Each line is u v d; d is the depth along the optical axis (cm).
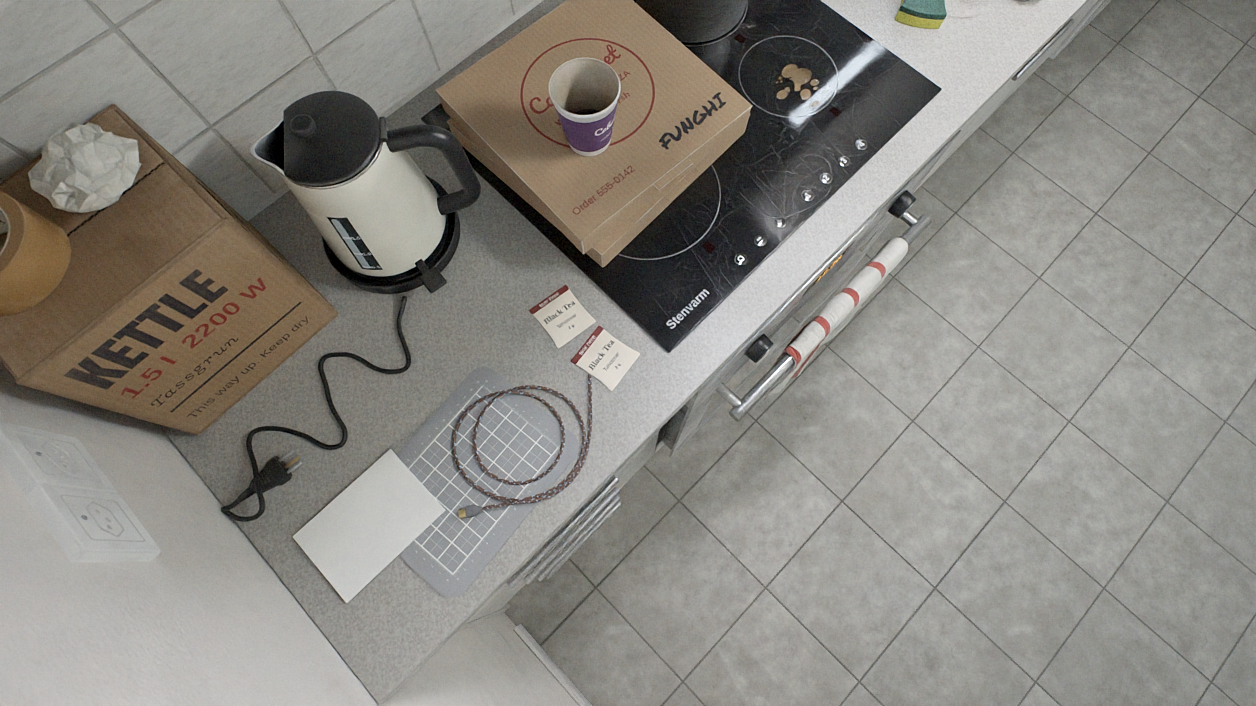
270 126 81.9
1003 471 168.7
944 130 94.3
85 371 60.8
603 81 77.7
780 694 152.5
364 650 72.7
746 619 157.5
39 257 56.8
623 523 164.2
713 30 96.1
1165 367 177.6
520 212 89.3
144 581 54.9
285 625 68.2
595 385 82.3
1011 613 158.2
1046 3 101.6
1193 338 180.3
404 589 74.7
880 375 176.5
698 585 159.8
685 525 164.2
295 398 81.6
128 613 50.3
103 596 49.5
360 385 82.1
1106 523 164.8
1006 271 186.3
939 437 171.4
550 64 87.0
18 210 56.1
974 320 181.6
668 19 94.4
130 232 60.9
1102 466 169.3
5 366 62.9
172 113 71.6
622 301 85.2
